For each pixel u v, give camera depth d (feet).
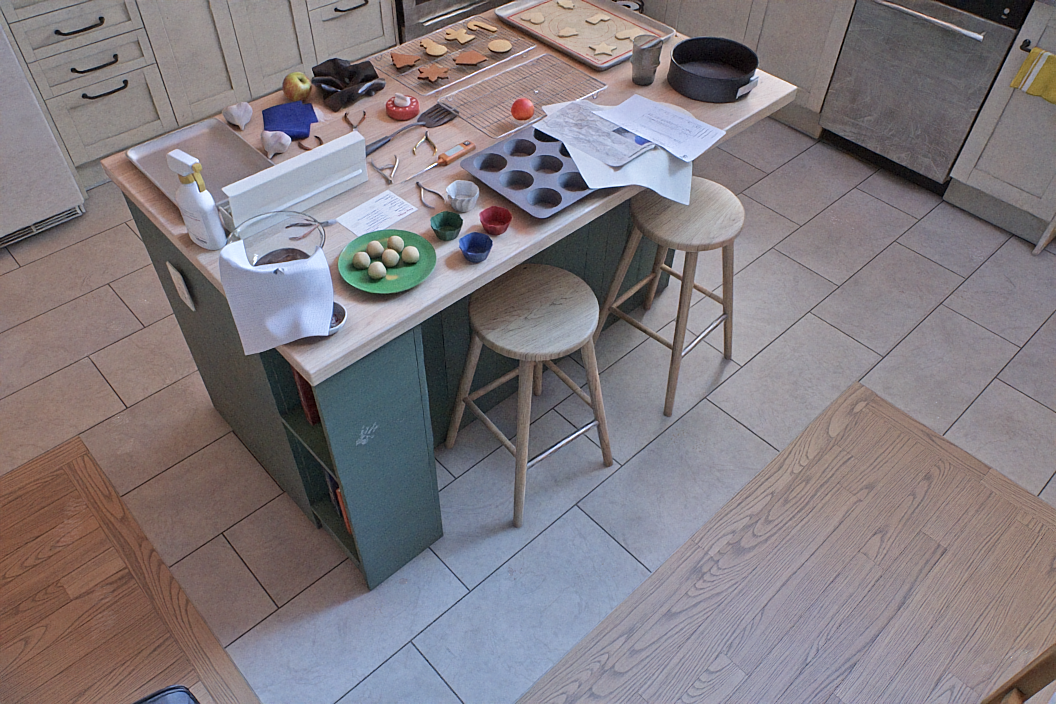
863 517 7.587
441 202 5.881
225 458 7.906
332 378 5.009
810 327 9.299
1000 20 9.182
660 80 7.151
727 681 6.519
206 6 10.376
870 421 8.374
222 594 6.945
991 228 10.620
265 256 5.329
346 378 5.105
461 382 7.257
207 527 7.385
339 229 5.647
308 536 7.341
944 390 8.683
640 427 8.264
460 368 7.527
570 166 6.029
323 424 5.248
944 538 7.451
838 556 7.304
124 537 7.299
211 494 7.624
